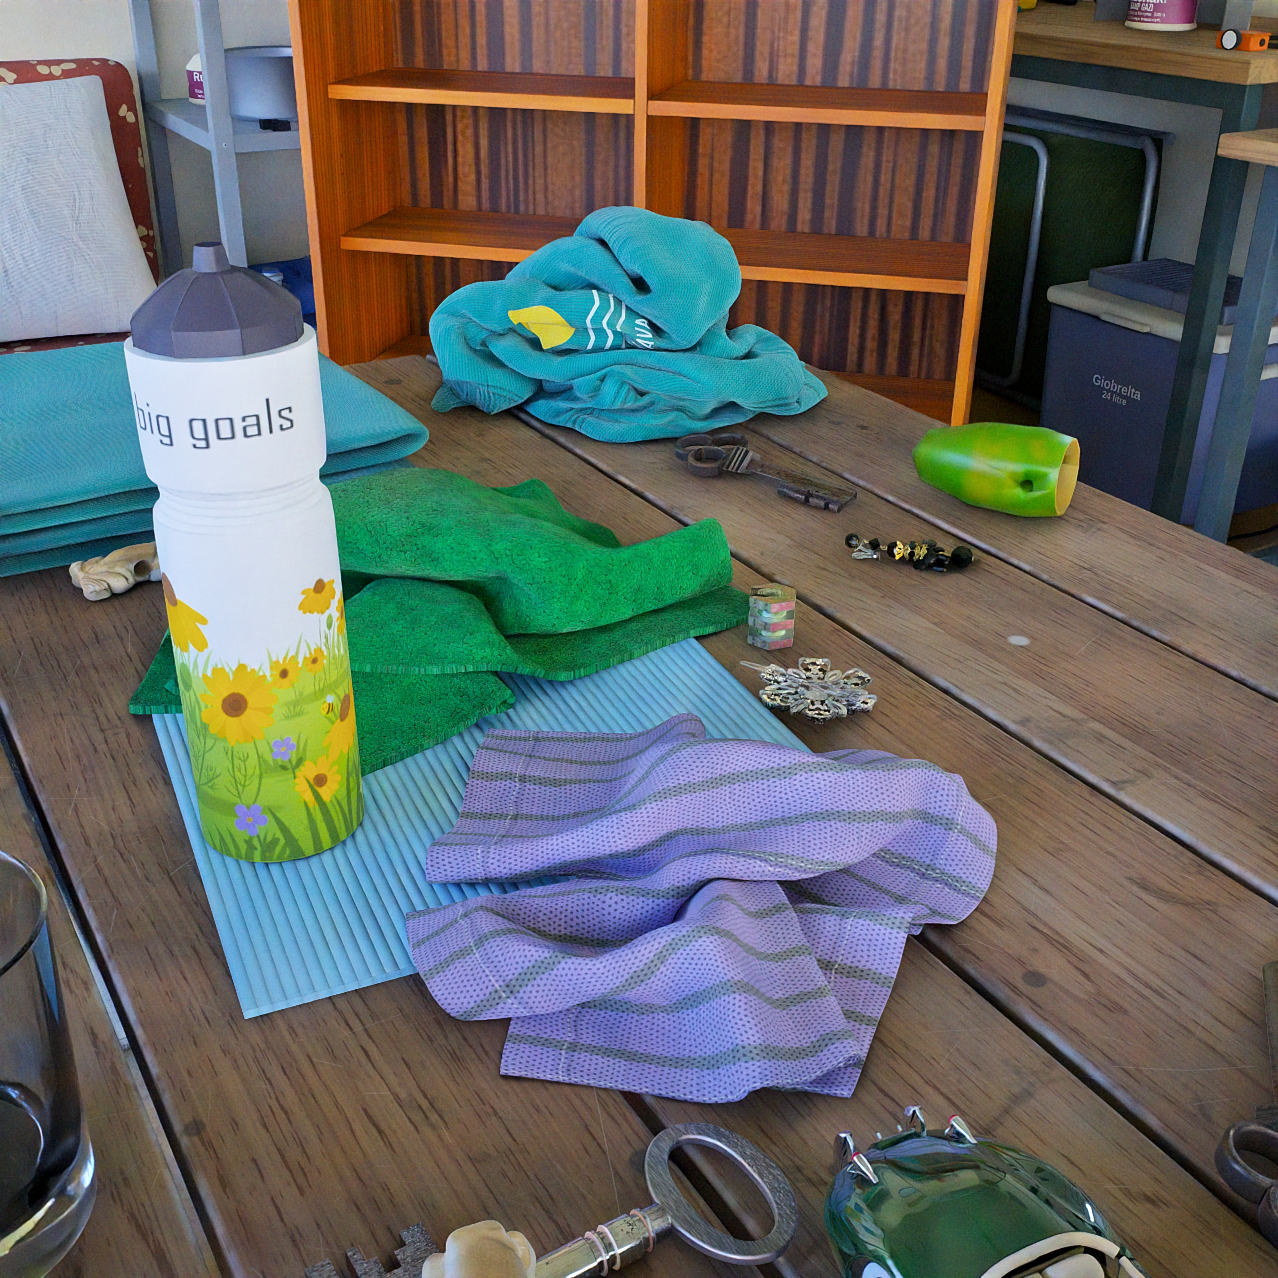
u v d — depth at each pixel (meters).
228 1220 0.414
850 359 2.218
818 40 2.036
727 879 0.526
